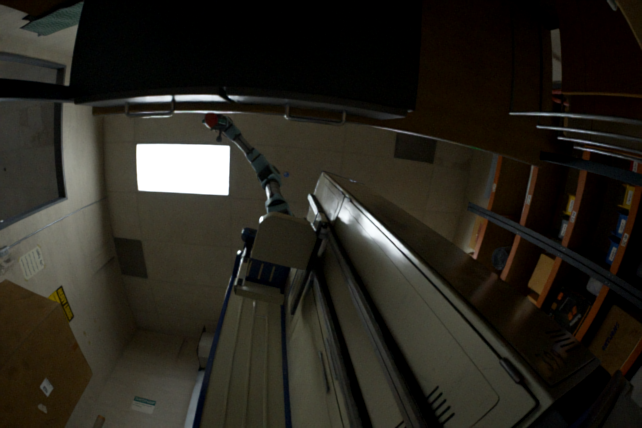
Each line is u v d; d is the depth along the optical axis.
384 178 2.820
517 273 1.749
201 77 0.437
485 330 0.212
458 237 3.119
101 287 2.312
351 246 0.647
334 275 0.706
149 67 0.410
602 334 0.734
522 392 0.135
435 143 2.764
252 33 0.422
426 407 0.231
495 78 0.661
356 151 2.686
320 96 0.488
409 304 0.354
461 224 3.075
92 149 2.078
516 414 0.128
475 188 2.822
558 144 1.409
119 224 2.585
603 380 0.118
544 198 1.544
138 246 2.811
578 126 0.453
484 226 2.006
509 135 0.733
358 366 0.427
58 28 0.687
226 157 2.545
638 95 0.148
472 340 0.221
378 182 2.826
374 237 0.538
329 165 2.701
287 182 2.705
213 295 3.031
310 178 2.722
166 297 2.968
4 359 0.412
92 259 2.175
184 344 3.068
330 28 0.435
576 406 0.093
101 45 0.368
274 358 0.918
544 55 0.640
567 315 1.058
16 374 0.447
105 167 2.352
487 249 2.120
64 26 0.698
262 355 0.913
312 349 0.692
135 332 3.007
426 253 0.409
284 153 2.603
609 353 0.631
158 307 3.005
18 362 0.488
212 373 0.742
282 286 1.459
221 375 0.749
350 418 0.336
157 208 2.597
